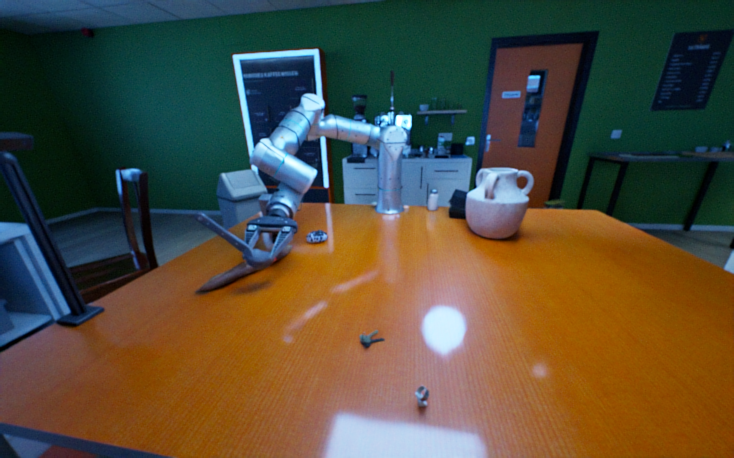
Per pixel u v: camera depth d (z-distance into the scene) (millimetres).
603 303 657
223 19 3176
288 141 940
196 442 380
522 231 1113
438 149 3203
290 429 394
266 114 3302
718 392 435
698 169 2957
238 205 2464
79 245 3096
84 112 3888
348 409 421
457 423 398
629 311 627
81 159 4180
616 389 444
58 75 3751
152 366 506
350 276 800
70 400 444
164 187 4121
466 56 2928
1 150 502
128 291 748
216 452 368
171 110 3671
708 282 733
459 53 2928
